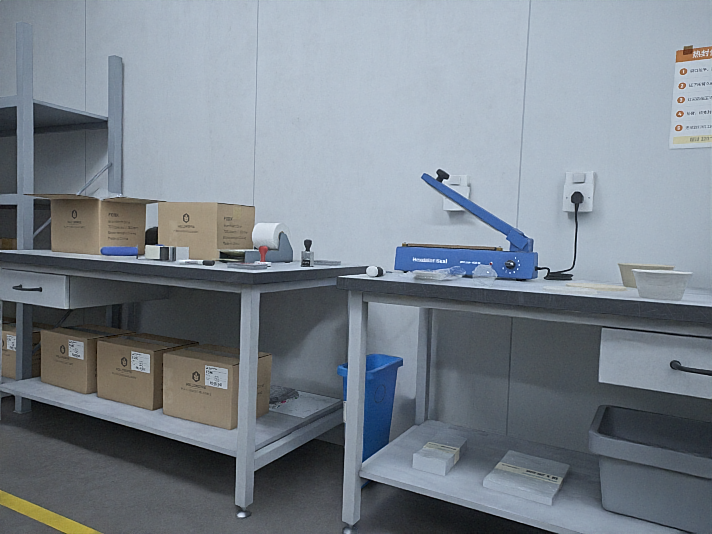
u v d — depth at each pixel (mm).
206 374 1910
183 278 1763
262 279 1620
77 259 1967
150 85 2821
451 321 2073
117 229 2295
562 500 1463
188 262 1826
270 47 2448
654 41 1731
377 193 2210
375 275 1558
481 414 2027
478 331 2024
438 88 2074
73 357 2257
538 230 1911
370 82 2212
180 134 2730
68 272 2044
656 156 1735
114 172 2877
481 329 2018
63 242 2340
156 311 2847
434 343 2109
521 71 1926
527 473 1580
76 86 3103
